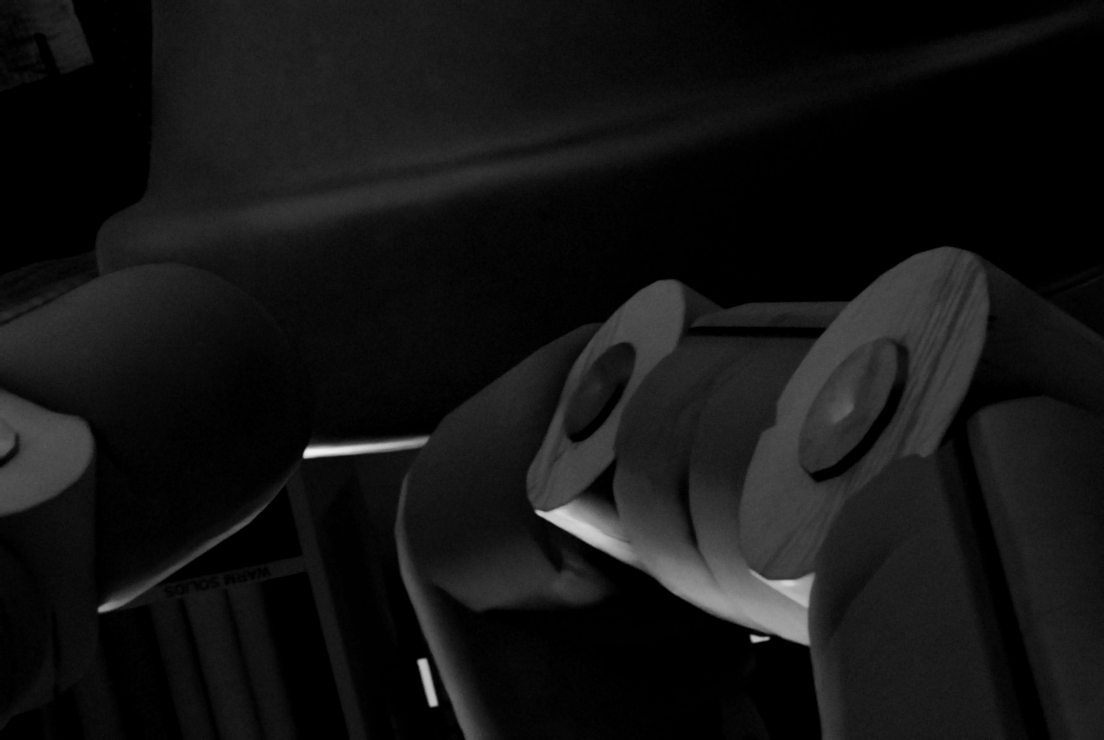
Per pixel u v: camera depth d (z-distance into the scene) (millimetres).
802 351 112
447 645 148
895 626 87
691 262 194
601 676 144
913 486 92
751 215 194
